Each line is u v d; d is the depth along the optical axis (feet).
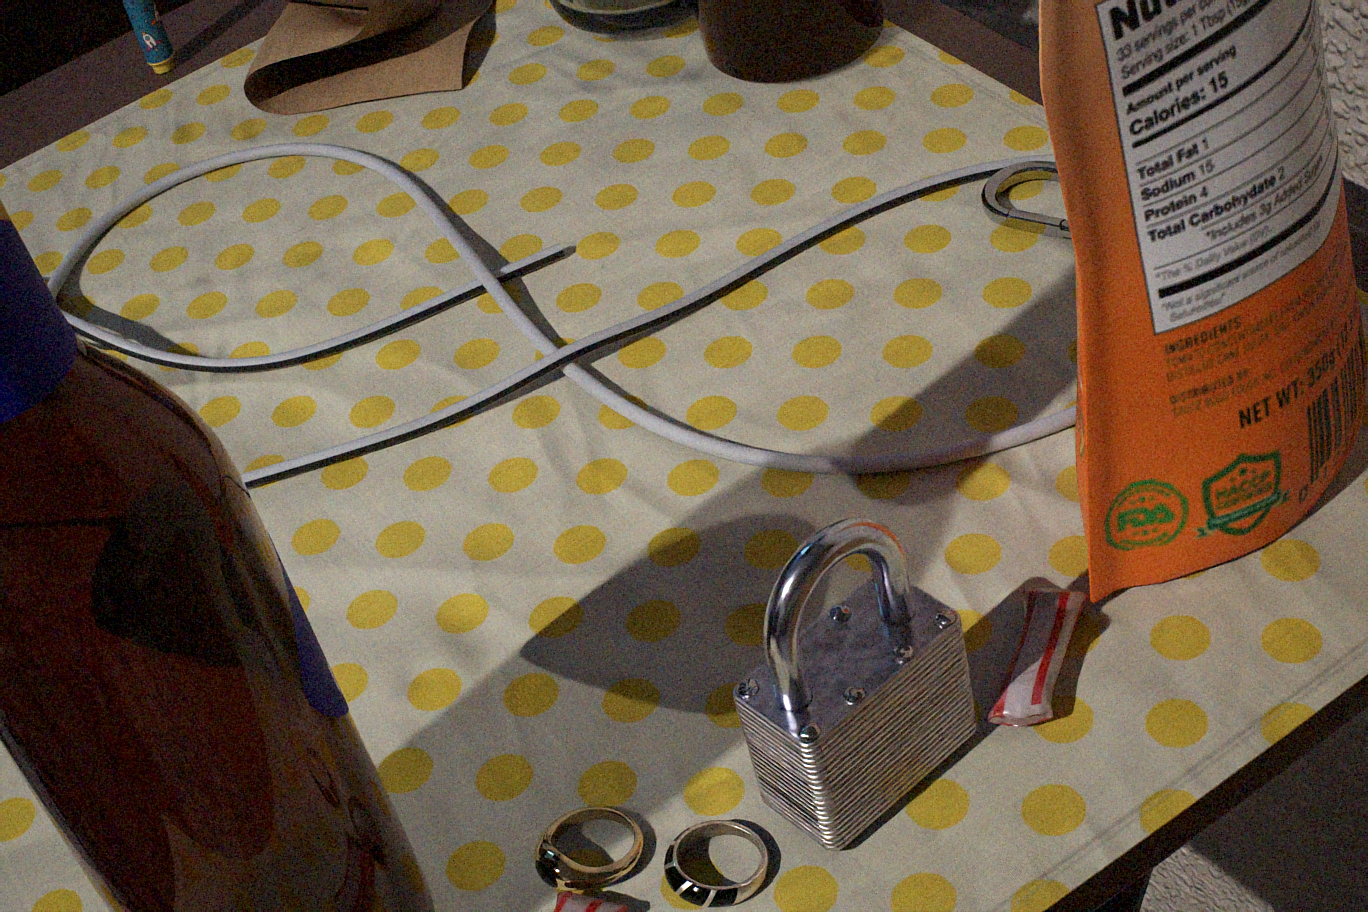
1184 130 1.276
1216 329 1.364
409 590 1.659
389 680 1.587
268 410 1.881
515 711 1.535
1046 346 1.718
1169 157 1.282
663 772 1.460
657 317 1.831
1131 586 1.490
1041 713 1.401
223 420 1.884
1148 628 1.463
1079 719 1.415
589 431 1.761
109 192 2.250
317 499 1.770
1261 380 1.400
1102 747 1.392
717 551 1.618
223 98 2.355
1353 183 2.187
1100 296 1.330
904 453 1.635
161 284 2.083
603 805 1.449
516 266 1.944
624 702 1.519
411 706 1.561
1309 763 2.897
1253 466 1.435
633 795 1.450
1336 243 1.413
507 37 2.314
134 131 2.344
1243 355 1.383
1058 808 1.362
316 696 1.209
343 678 1.599
